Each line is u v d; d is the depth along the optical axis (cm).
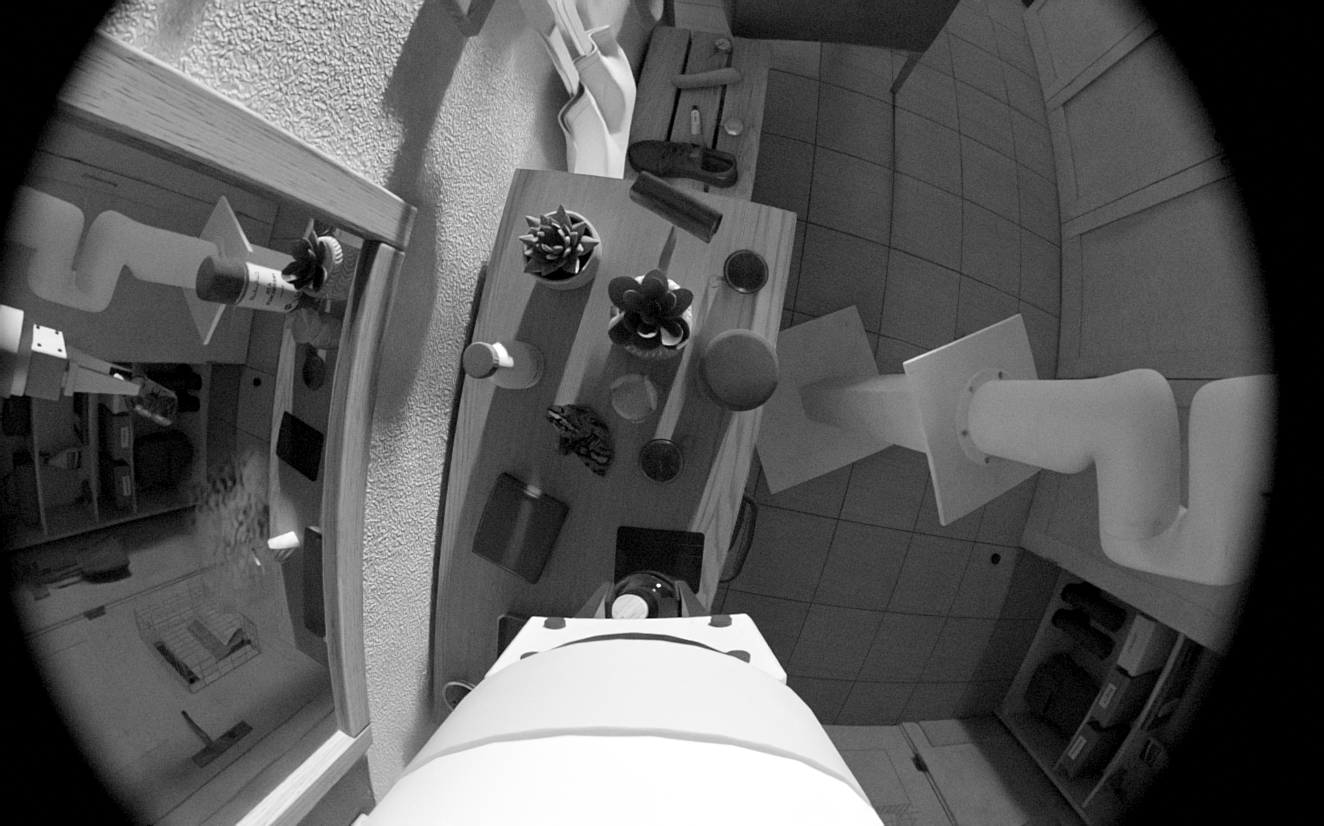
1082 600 109.6
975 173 130.4
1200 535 13.7
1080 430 27.3
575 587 55.7
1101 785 55.8
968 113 128.6
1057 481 118.4
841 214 138.8
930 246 135.1
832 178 138.5
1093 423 25.3
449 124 39.8
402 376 44.9
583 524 55.2
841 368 140.0
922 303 136.6
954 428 50.0
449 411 57.3
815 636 145.2
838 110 136.5
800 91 137.9
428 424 52.5
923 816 86.7
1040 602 132.1
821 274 140.8
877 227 137.4
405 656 52.9
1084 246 110.2
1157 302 72.5
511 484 54.2
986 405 44.9
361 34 23.3
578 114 56.5
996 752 110.5
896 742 129.7
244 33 13.9
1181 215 56.1
